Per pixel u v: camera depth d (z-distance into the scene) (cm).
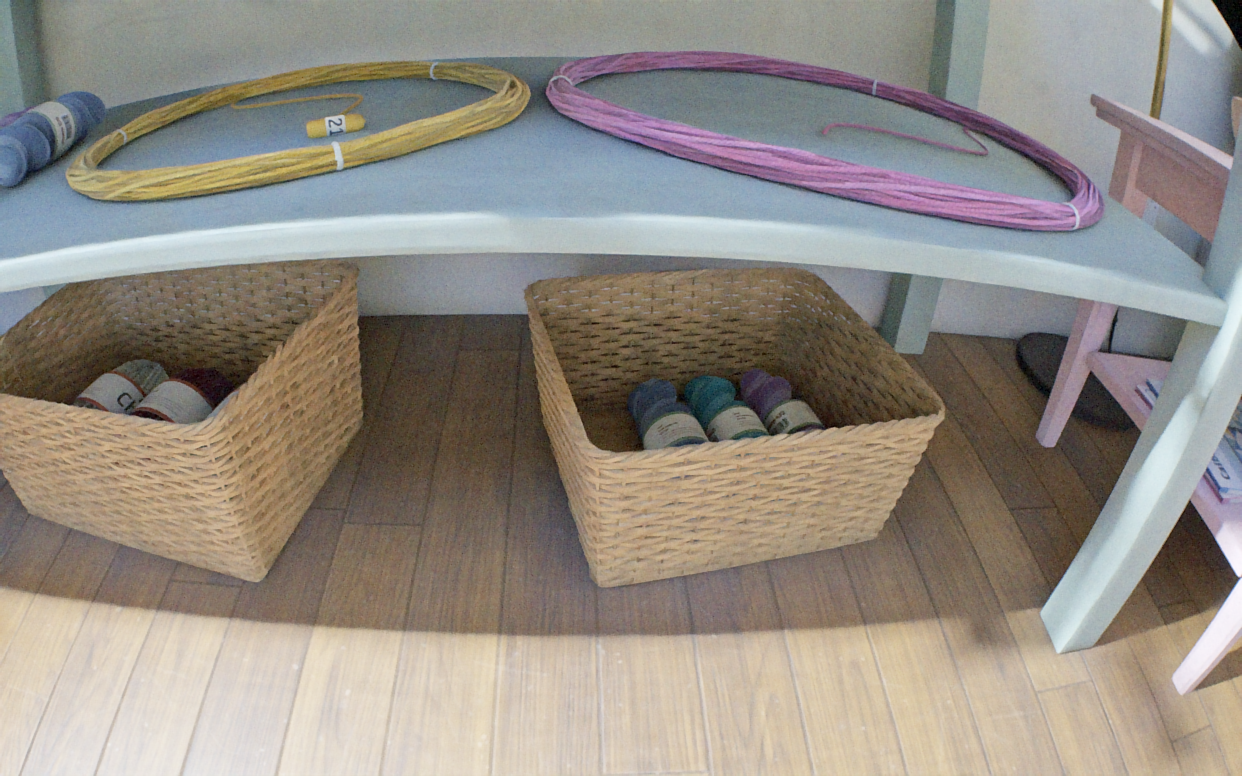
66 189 45.8
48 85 80.2
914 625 59.6
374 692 56.2
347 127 48.1
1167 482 40.7
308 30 79.4
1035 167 52.4
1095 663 53.0
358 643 60.1
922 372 93.2
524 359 94.9
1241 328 31.4
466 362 94.5
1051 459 77.7
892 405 65.4
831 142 48.3
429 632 61.1
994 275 33.5
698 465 54.8
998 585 62.3
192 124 58.5
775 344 84.3
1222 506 46.5
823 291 76.7
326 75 66.6
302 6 77.2
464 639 60.6
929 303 91.5
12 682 53.4
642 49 81.0
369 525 71.4
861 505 63.4
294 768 50.2
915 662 56.3
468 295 102.5
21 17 67.1
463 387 90.0
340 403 75.3
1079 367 71.2
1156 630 54.5
